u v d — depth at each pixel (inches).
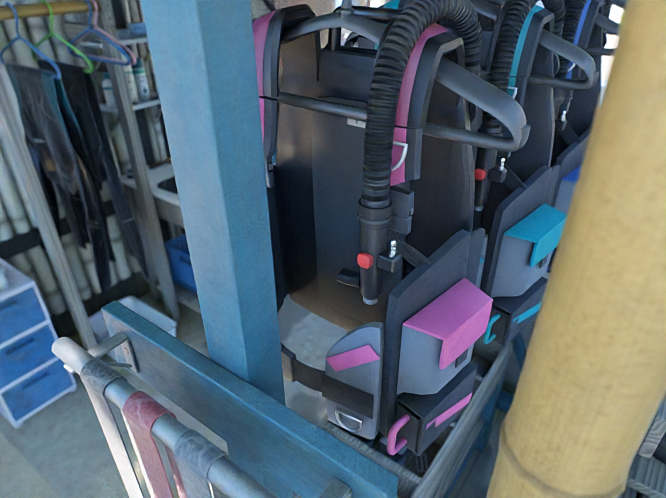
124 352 27.48
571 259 10.72
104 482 75.04
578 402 11.60
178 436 19.72
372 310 32.31
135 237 81.10
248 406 21.25
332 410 28.25
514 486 14.34
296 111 28.53
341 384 26.37
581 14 37.60
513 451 14.07
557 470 12.88
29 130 77.69
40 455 79.21
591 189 9.87
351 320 34.74
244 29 15.87
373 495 18.10
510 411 14.50
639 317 9.97
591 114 43.62
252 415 21.38
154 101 93.89
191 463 18.92
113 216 103.51
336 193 29.23
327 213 30.51
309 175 30.34
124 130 85.74
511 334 35.51
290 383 92.14
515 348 79.18
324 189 29.71
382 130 19.16
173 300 105.55
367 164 20.01
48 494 73.48
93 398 23.63
